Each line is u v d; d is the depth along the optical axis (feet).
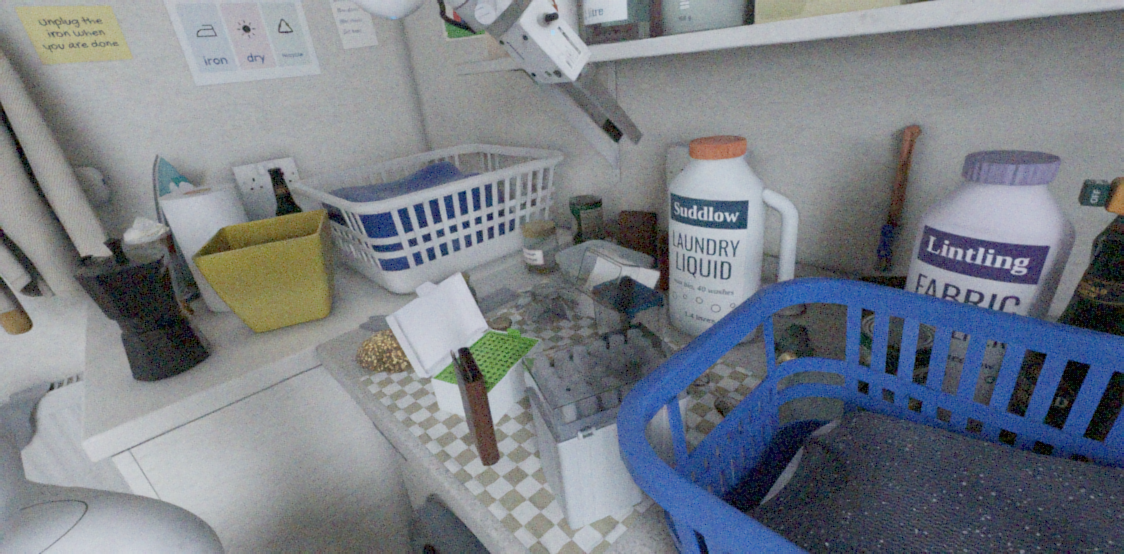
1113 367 1.032
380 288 3.249
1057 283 1.385
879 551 0.897
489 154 4.286
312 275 2.731
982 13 1.085
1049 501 0.921
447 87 4.559
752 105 2.516
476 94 4.260
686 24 1.706
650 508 1.477
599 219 3.404
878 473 1.089
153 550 0.714
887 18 1.211
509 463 1.698
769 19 1.558
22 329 2.932
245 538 2.625
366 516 3.113
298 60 4.246
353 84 4.598
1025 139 1.813
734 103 2.582
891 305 1.307
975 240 1.426
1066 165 1.758
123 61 3.521
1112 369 1.033
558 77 1.635
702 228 2.059
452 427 1.901
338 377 2.412
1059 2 0.997
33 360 3.595
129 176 3.698
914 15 1.171
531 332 2.509
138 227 3.116
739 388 1.940
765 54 2.381
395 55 4.790
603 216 3.625
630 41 1.784
